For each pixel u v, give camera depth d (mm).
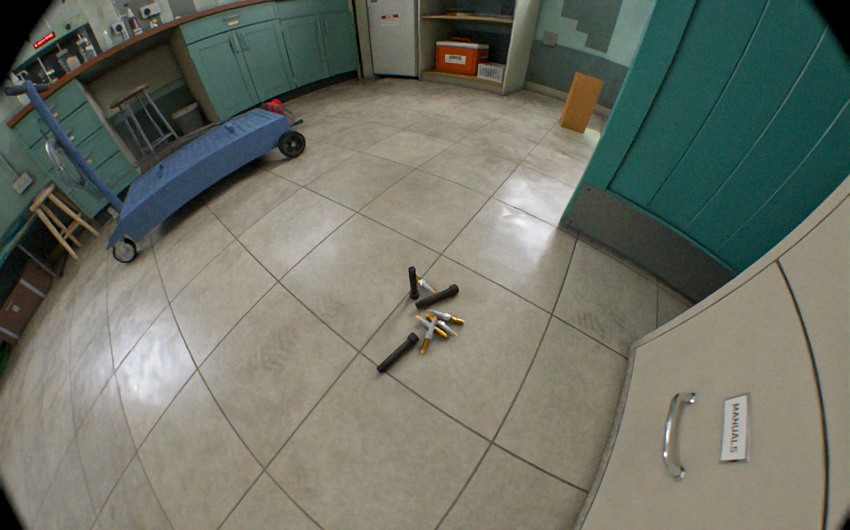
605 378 406
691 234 409
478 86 1557
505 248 590
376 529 270
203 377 382
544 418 372
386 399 393
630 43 961
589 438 345
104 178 641
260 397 376
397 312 488
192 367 390
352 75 1918
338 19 1331
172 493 234
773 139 156
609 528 197
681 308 495
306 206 683
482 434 361
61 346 327
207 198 759
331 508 283
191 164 595
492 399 395
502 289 523
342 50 1586
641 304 503
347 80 1911
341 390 398
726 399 153
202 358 405
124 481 206
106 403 290
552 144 994
